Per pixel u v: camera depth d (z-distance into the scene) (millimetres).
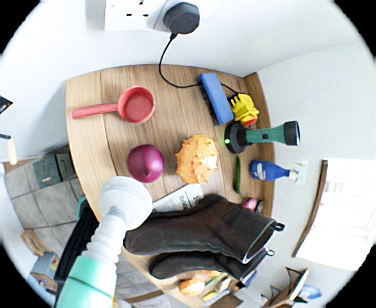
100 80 180
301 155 304
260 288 473
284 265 329
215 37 175
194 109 293
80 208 572
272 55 229
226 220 194
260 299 424
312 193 265
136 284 877
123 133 212
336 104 139
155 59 226
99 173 187
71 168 699
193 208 259
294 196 343
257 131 277
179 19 83
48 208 513
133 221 67
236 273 146
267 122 392
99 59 148
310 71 181
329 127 184
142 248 164
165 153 256
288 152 353
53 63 75
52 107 185
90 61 139
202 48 215
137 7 59
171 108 262
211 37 175
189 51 222
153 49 186
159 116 249
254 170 393
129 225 67
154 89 241
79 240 287
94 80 171
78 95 157
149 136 239
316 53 125
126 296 722
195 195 289
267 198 457
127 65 205
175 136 268
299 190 321
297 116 288
